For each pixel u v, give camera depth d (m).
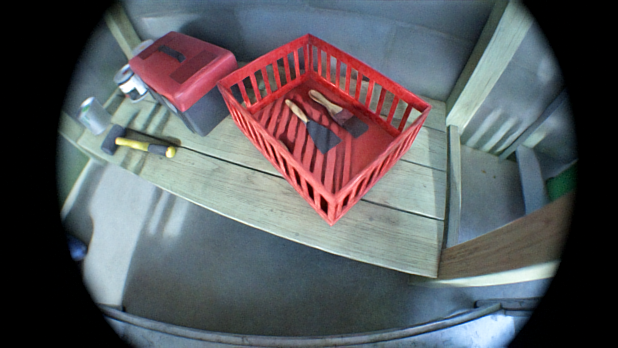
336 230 0.487
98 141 0.641
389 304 0.567
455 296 0.560
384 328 0.534
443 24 0.482
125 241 0.655
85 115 0.576
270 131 0.619
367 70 0.514
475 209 0.695
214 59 0.523
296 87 0.705
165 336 0.398
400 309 0.558
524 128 0.630
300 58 0.738
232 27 0.688
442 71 0.602
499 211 0.684
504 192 0.720
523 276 0.221
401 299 0.572
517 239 0.228
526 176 0.619
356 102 0.629
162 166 0.578
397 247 0.463
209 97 0.555
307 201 0.512
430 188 0.529
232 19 0.659
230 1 0.598
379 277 0.608
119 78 0.641
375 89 0.704
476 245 0.325
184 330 0.420
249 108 0.624
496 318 0.397
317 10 0.567
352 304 0.573
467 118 0.612
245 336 0.435
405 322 0.538
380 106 0.564
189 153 0.598
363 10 0.529
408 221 0.491
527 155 0.662
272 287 0.601
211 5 0.622
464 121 0.626
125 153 0.607
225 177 0.558
